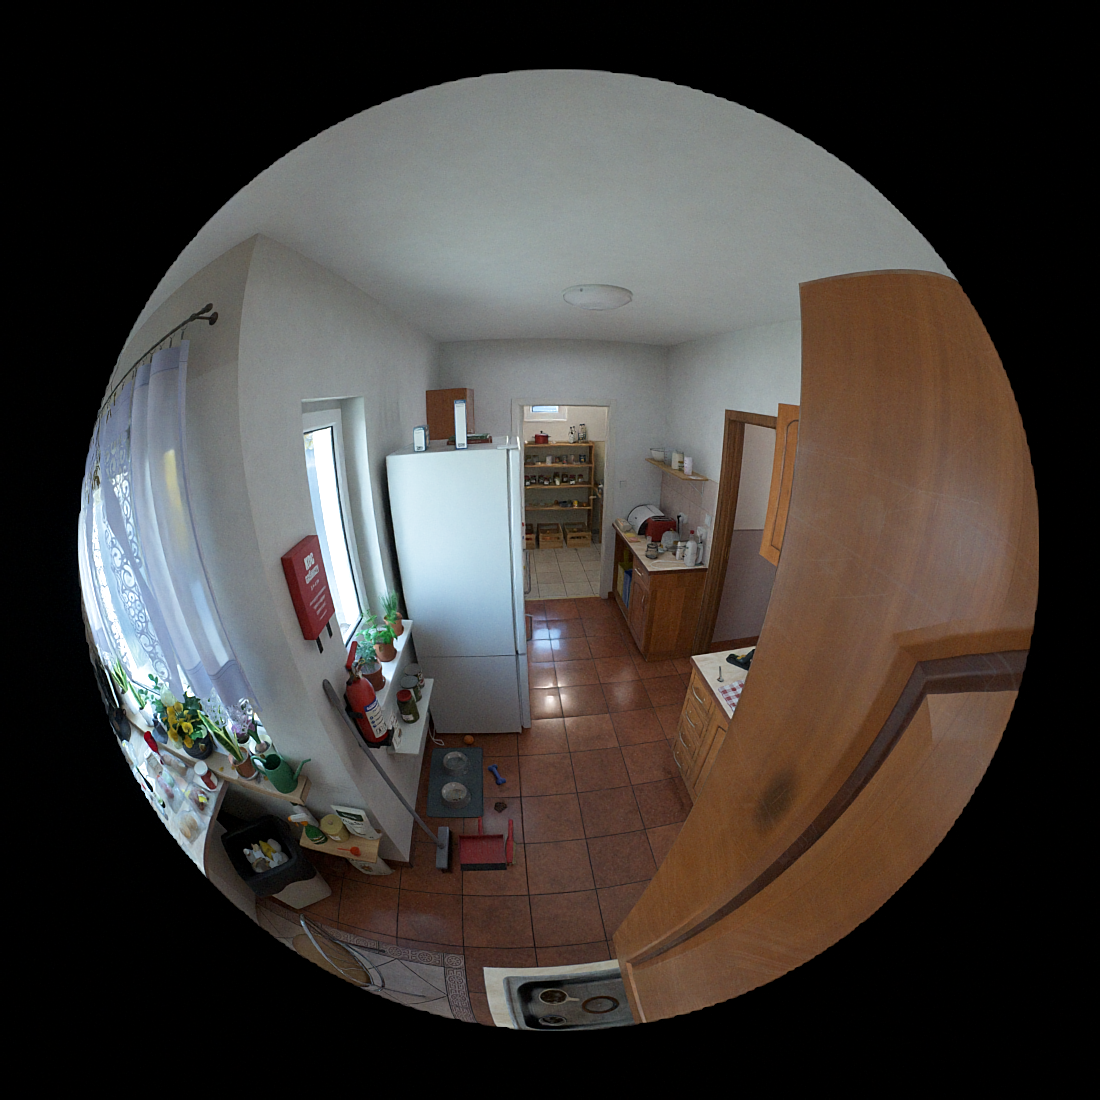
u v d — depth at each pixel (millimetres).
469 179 566
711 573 2892
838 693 95
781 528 1550
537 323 2515
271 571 848
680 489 3406
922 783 50
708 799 175
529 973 540
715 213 678
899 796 58
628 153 457
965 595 50
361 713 1203
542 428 5482
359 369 1418
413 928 1093
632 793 2014
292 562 909
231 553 784
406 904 1230
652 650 3195
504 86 197
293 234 588
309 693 978
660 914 212
